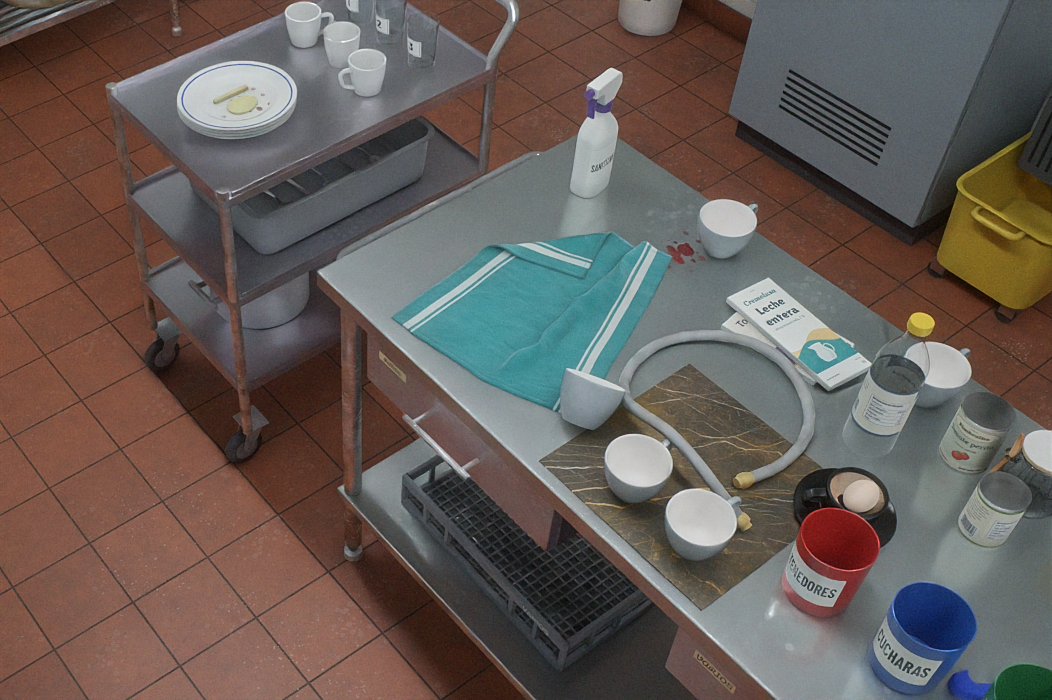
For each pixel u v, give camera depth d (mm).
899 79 3322
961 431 1925
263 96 2694
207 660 2795
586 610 2567
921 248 3601
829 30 3432
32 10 4110
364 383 3322
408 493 2747
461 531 2586
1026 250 3194
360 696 2727
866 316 2198
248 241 2825
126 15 4511
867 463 1988
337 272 2309
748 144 3932
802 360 2103
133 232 3046
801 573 1771
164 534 3022
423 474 2807
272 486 3107
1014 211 3574
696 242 2335
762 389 2095
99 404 3300
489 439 2063
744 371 2122
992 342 3355
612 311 2221
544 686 2458
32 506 3088
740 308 2187
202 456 3176
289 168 2567
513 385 2113
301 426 3231
